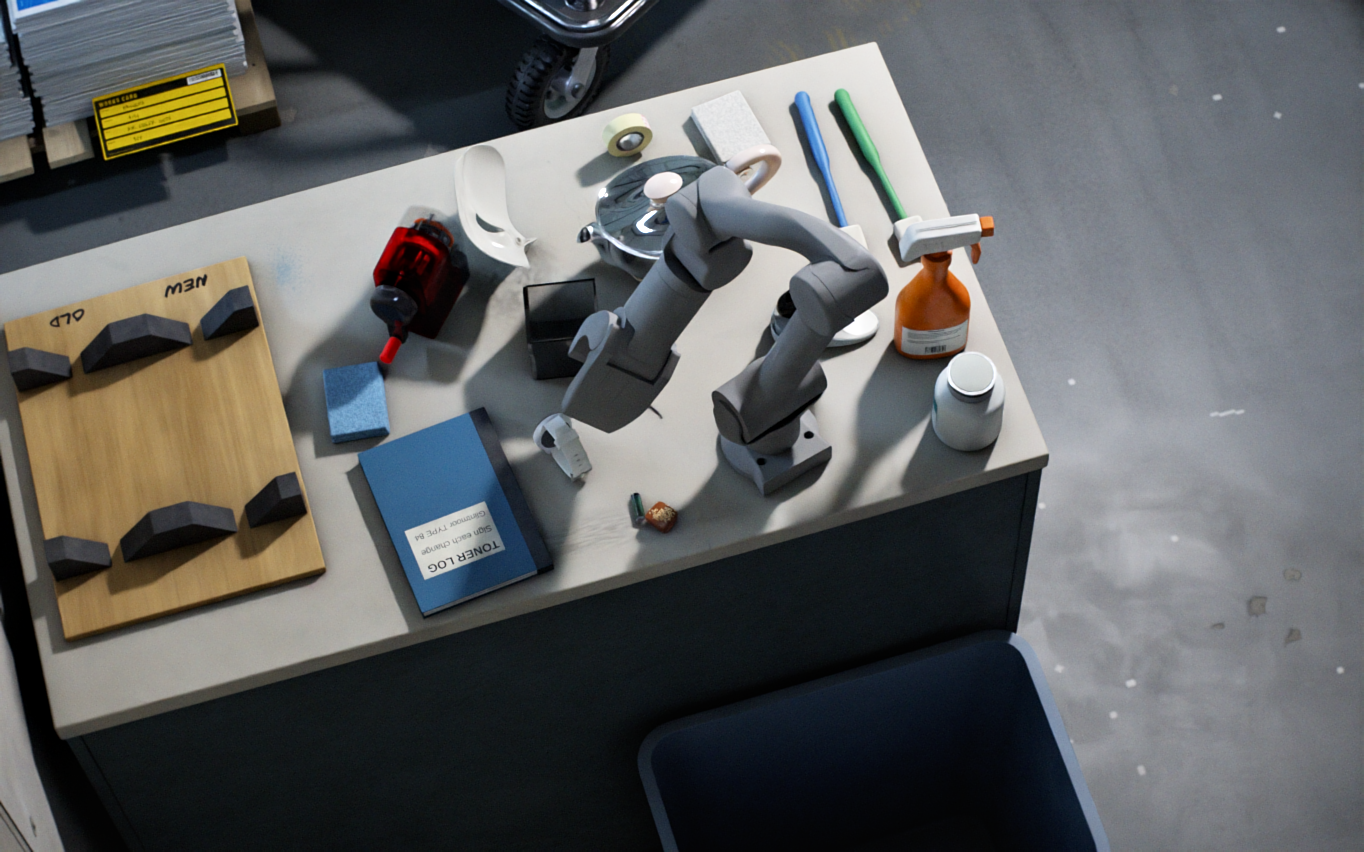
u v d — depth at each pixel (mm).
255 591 2966
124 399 3081
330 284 3160
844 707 3356
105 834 3315
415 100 4385
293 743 3087
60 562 2937
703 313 3119
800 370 2794
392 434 3057
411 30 4457
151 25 4088
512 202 3206
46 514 3011
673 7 4457
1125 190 4243
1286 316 4117
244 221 3209
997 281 4169
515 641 3029
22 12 3993
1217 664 3836
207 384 3086
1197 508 3961
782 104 3260
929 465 3009
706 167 3085
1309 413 4032
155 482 3025
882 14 4433
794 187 3199
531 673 3106
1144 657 3847
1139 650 3853
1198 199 4229
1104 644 3860
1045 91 4343
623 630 3081
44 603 2969
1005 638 3321
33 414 3076
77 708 2904
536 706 3182
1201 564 3916
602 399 2919
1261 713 3795
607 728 3288
